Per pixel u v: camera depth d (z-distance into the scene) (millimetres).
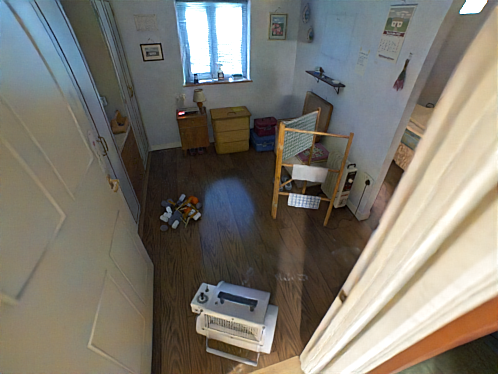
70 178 878
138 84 2845
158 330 1554
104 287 999
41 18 1112
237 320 1219
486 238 391
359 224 2412
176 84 2992
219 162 3254
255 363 1417
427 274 516
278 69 3261
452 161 372
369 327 789
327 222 2430
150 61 2726
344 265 2023
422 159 433
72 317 748
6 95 640
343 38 2180
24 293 581
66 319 719
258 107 3547
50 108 815
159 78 2880
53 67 877
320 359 1118
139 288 1465
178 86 3015
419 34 1462
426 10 1400
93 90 1563
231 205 2595
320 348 1057
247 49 3083
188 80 3132
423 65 1483
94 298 898
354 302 719
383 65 1788
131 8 2359
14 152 622
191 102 3203
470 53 329
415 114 3289
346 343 937
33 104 732
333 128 2657
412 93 1606
